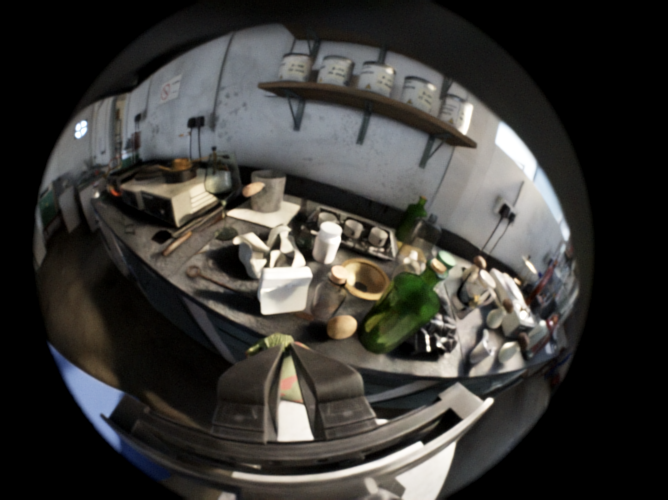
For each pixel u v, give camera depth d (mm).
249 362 72
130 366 510
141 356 615
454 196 553
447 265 382
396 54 287
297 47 351
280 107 551
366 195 692
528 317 256
